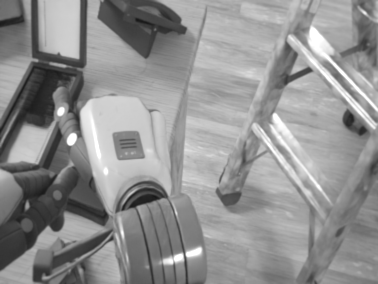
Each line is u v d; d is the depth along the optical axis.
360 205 1.478
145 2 1.030
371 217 1.891
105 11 1.154
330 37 2.520
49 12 1.016
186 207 0.516
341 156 2.061
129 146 0.632
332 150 2.078
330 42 2.497
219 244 1.792
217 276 1.718
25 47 1.104
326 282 1.724
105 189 0.604
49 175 0.625
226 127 2.127
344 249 1.804
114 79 1.057
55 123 0.951
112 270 0.798
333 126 2.159
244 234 1.821
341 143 2.104
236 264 1.748
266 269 1.742
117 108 0.669
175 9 1.211
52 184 0.617
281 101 2.234
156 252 0.494
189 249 0.501
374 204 1.927
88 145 0.642
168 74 1.074
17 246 0.550
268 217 1.869
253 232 1.828
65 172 0.621
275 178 1.978
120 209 0.575
